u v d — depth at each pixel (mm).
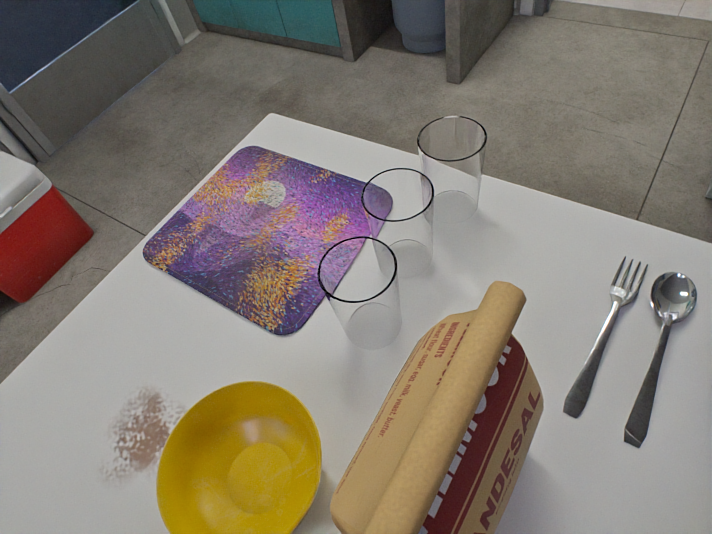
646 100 1657
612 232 512
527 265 508
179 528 369
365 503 239
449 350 277
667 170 1465
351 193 611
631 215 1394
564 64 1852
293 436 432
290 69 2184
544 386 432
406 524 204
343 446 434
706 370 413
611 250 500
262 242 590
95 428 489
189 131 2046
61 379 532
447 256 533
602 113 1659
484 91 1843
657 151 1516
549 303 478
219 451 437
